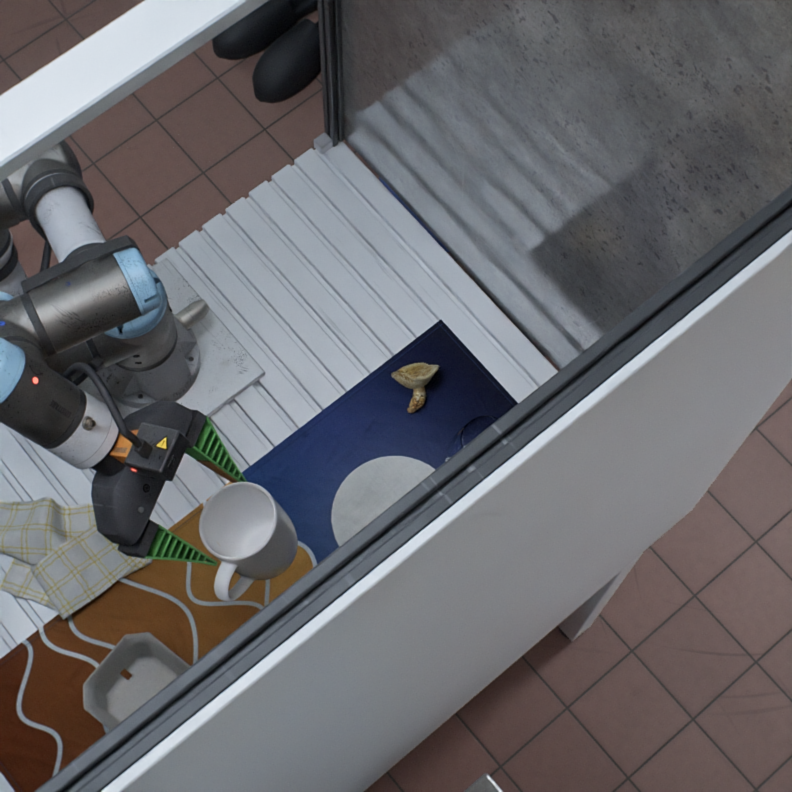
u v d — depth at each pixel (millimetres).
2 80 2878
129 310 1350
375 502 1796
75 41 2913
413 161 1818
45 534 1744
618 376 762
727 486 2611
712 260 787
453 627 1071
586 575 1495
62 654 1724
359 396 1844
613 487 1081
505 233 1723
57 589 1732
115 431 1325
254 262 1908
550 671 2490
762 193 1214
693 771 2436
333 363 1860
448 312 1887
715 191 1273
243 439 1822
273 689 755
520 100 1469
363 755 1349
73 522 1779
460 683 1460
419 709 1376
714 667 2498
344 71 1814
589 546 1292
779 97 1109
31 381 1258
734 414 1271
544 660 2497
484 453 751
